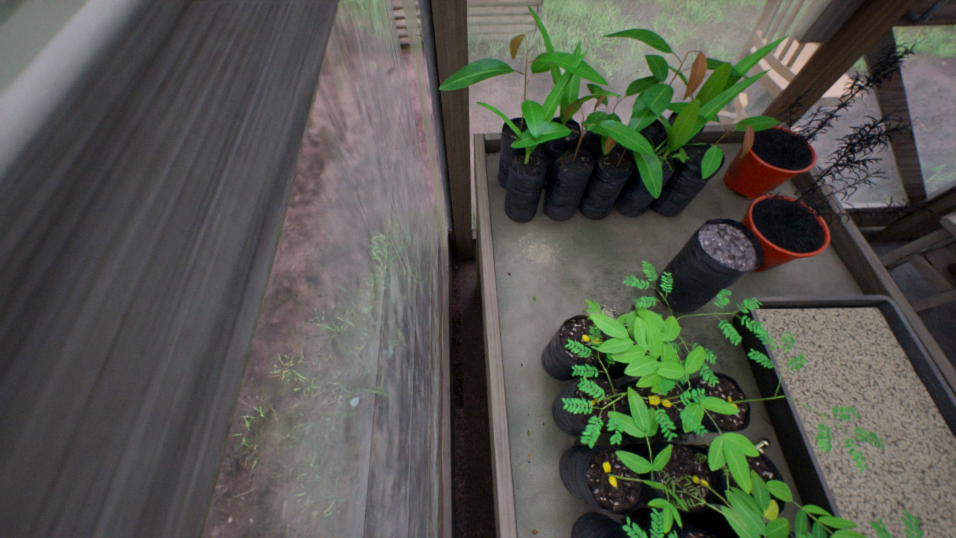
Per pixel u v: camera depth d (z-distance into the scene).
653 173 0.519
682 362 0.350
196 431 0.096
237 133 0.119
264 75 0.137
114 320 0.075
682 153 0.590
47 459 0.063
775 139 0.668
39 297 0.062
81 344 0.069
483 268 0.617
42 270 0.063
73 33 0.073
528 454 0.512
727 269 0.449
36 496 0.061
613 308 0.621
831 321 0.557
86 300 0.070
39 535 0.061
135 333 0.080
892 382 0.512
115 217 0.077
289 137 0.155
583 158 0.616
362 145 1.915
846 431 0.481
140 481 0.080
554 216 0.691
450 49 0.742
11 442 0.058
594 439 0.294
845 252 0.659
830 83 0.861
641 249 0.674
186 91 0.098
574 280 0.649
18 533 0.058
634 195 0.654
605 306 0.622
